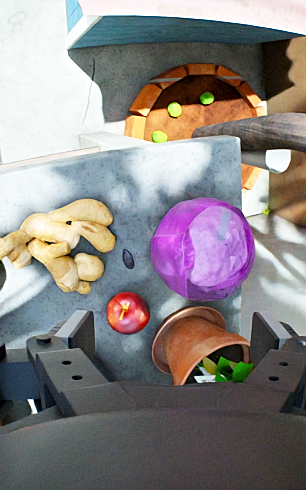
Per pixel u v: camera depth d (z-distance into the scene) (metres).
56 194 0.533
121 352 0.665
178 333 0.644
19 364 0.107
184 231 0.503
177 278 0.514
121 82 1.332
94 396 0.066
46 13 1.140
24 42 1.150
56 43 1.194
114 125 1.378
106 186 0.558
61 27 1.179
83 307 0.607
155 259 0.535
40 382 0.093
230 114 1.463
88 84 1.290
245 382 0.076
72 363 0.087
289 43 1.323
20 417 0.631
